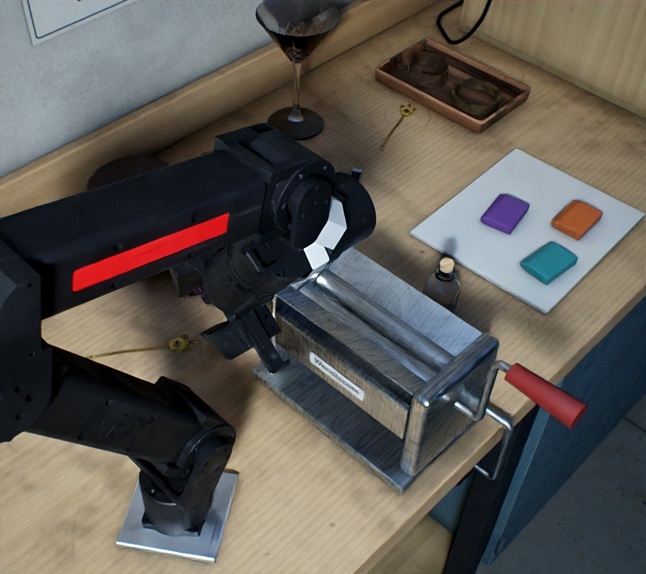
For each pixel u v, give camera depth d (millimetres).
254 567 809
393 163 1217
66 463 875
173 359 969
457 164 1222
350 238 721
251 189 599
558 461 1514
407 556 1577
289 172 615
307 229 654
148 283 1045
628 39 1262
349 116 1287
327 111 1294
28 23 974
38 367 516
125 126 1139
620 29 1263
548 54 1369
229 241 613
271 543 825
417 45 1388
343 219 689
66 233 517
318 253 698
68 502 846
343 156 1223
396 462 876
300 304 861
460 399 832
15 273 474
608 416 1655
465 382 814
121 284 554
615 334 1273
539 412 1251
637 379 1678
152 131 1180
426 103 1303
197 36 1177
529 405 969
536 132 1279
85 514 838
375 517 848
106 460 879
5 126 1029
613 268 1094
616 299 1058
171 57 1163
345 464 887
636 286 1074
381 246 1104
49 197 1109
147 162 1117
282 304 881
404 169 1209
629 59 1278
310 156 631
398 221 1137
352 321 860
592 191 1183
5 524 828
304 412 914
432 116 1296
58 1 987
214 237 598
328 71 1365
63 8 997
